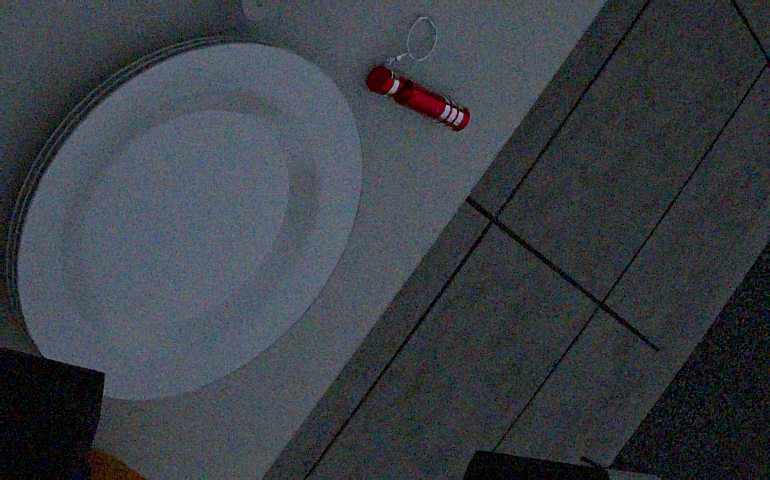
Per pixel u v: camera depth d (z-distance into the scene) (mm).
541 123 1998
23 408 78
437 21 673
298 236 653
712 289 2666
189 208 604
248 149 610
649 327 2561
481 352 2202
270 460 763
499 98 737
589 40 1976
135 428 675
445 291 2049
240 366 663
